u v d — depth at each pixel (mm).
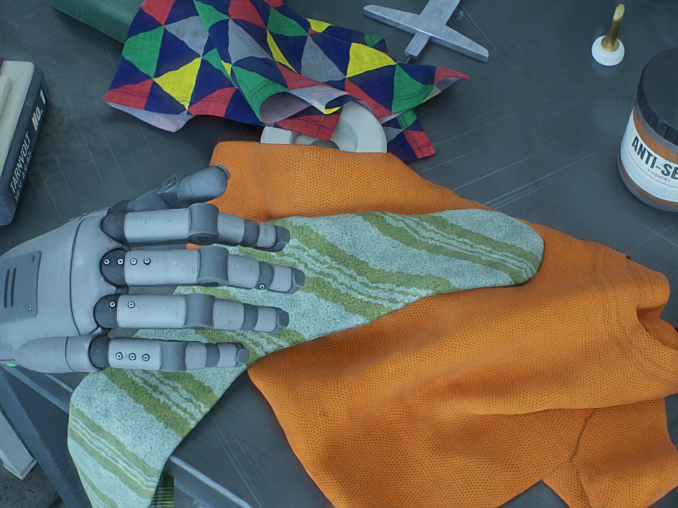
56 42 801
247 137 754
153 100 755
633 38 807
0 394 1031
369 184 680
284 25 766
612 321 652
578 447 629
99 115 764
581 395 633
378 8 808
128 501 662
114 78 762
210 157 745
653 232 716
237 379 659
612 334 651
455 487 611
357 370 629
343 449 627
